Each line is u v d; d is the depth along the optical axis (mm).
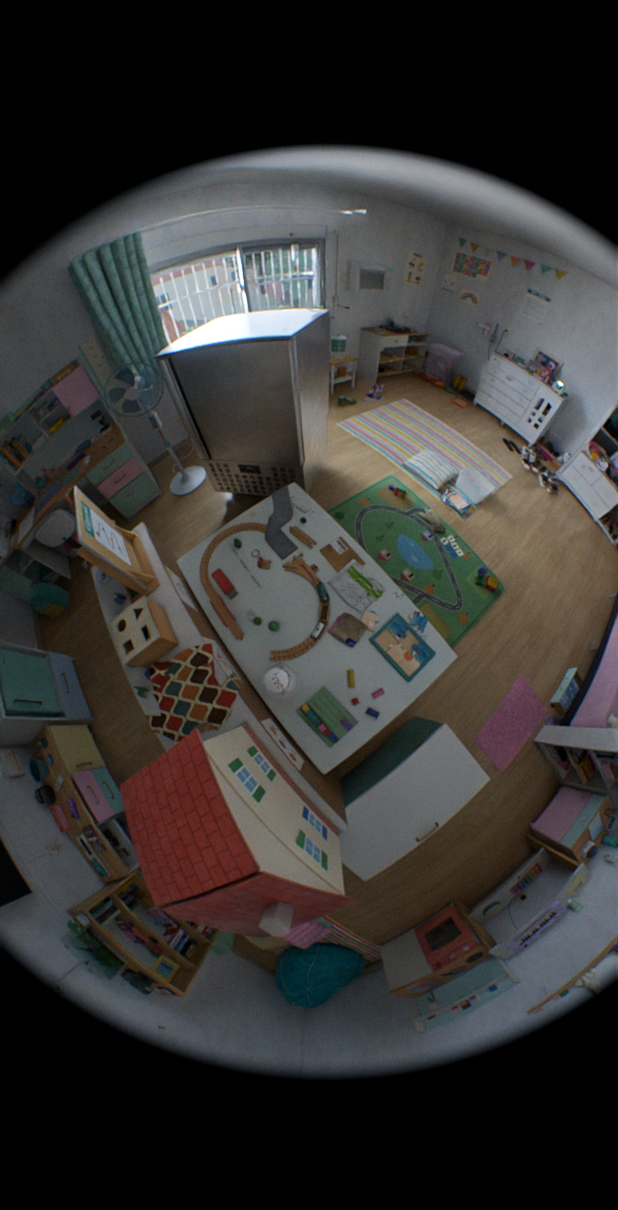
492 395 2230
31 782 746
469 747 1450
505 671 1593
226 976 512
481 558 1843
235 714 776
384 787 998
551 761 1322
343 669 1037
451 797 971
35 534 1042
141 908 697
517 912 692
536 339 1295
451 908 970
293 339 706
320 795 729
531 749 1417
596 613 1725
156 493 1943
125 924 443
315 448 1612
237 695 794
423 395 2556
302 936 857
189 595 1085
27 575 1444
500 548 1877
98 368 933
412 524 1909
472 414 2487
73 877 505
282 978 576
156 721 754
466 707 1529
